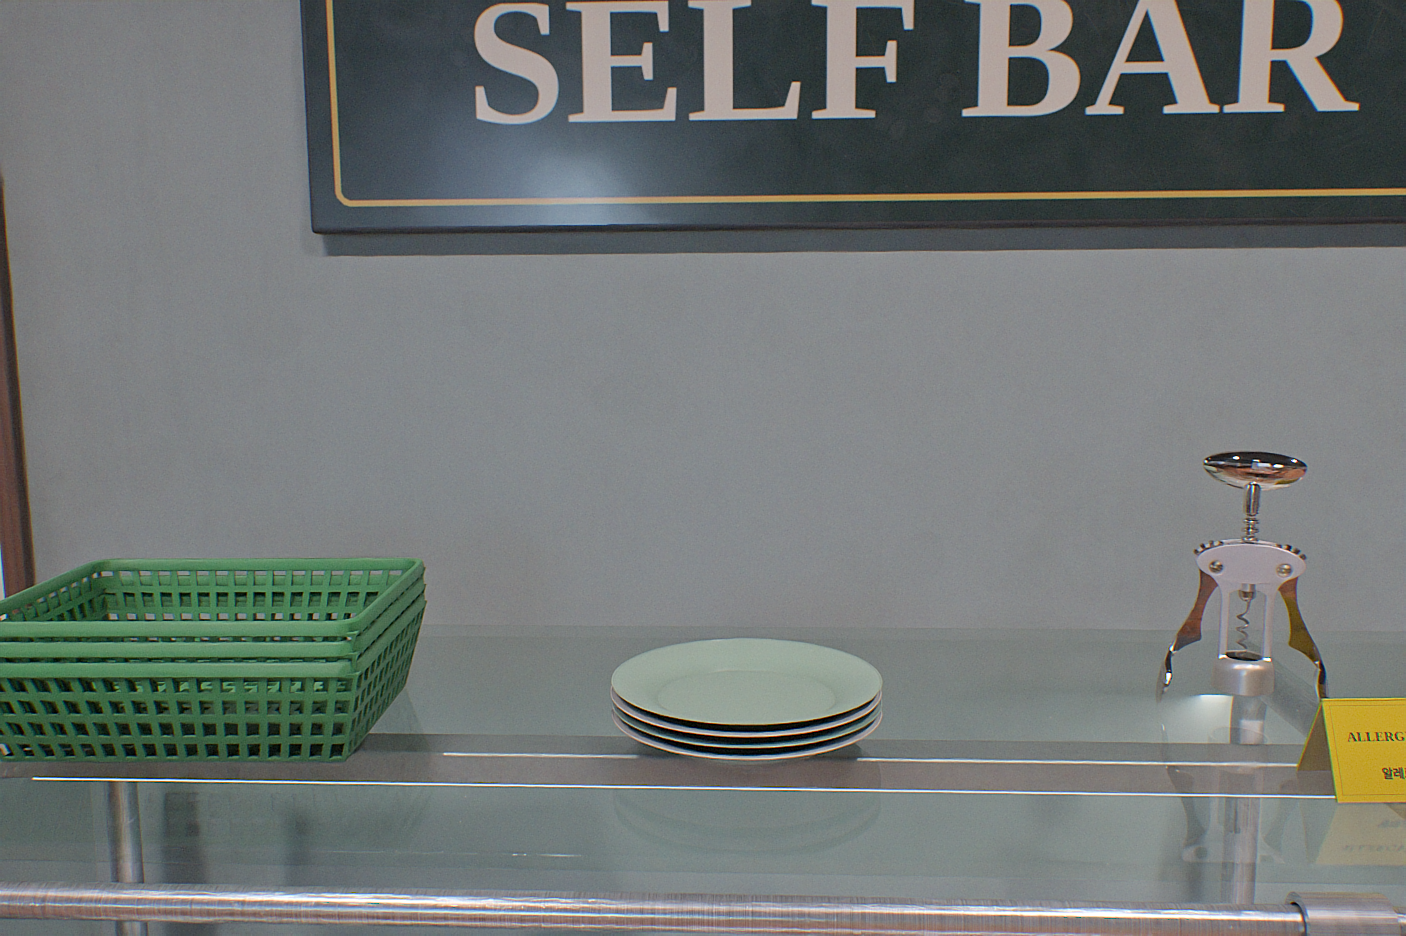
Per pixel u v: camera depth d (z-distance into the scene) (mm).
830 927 586
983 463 1030
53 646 706
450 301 1035
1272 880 1067
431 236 1028
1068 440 1023
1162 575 1035
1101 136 967
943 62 965
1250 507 780
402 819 1102
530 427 1046
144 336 1053
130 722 720
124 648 705
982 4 958
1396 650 1033
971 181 977
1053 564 1039
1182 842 1066
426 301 1036
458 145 994
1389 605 1028
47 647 706
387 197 1003
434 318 1037
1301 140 959
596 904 594
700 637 1064
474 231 1005
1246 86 956
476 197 999
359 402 1051
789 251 1014
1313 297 997
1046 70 962
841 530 1044
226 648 704
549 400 1042
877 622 1054
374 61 988
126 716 719
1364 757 667
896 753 766
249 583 868
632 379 1036
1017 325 1013
